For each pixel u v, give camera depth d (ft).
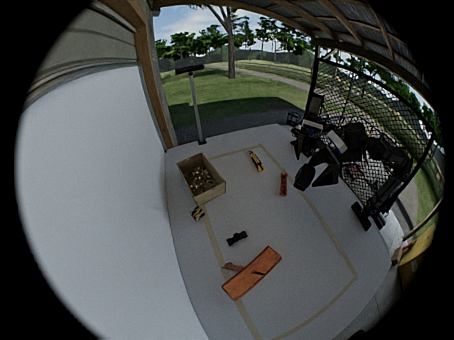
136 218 0.926
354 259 1.084
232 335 0.655
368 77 1.692
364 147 0.841
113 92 0.837
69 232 0.216
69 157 0.326
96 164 0.576
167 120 5.799
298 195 2.049
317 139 1.528
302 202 1.949
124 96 1.103
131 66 1.238
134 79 1.424
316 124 1.495
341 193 1.970
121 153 0.963
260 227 1.730
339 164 1.009
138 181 1.209
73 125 0.353
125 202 0.840
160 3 1.944
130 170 1.084
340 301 0.684
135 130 1.397
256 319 0.824
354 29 1.532
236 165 2.591
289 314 0.801
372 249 1.050
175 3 2.249
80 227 0.302
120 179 0.859
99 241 0.399
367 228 1.332
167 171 2.542
